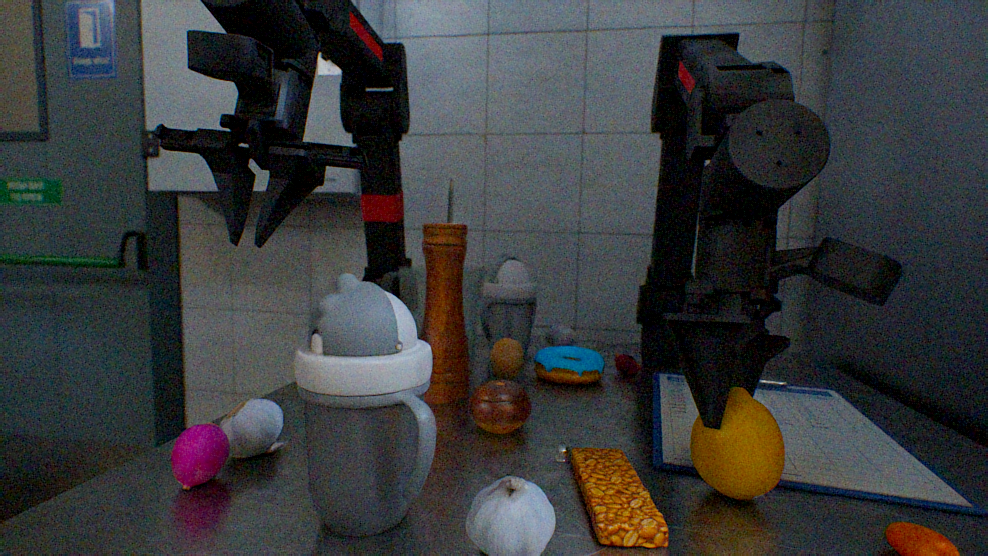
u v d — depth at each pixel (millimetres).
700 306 341
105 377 1421
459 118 1081
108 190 1362
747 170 330
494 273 796
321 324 304
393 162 739
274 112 425
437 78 1081
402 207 787
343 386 291
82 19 1325
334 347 298
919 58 656
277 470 405
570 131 1046
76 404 1446
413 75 1088
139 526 324
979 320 539
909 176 667
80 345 1424
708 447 366
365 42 607
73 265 1291
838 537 332
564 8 1025
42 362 1451
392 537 319
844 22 858
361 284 319
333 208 1148
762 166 329
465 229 574
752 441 351
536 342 928
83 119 1353
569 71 1035
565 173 1056
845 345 812
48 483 1487
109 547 302
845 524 347
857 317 780
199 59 356
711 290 327
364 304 304
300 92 447
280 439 466
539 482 396
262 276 1193
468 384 596
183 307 1236
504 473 409
